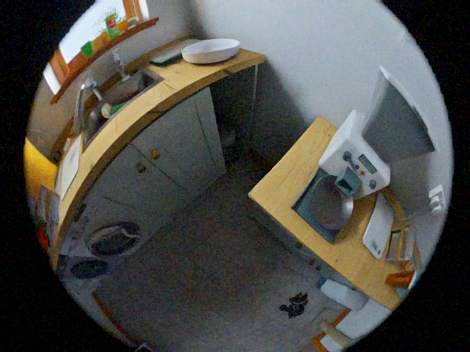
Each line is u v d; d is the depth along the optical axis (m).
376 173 0.204
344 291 0.377
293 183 0.358
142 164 0.407
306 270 0.789
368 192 0.248
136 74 0.467
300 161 0.388
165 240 0.915
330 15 0.150
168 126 0.404
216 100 0.985
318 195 0.323
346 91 0.323
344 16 0.120
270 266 0.836
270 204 0.335
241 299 0.696
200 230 0.973
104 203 0.323
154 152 0.395
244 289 0.745
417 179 0.172
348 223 0.294
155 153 0.397
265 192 0.349
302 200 0.324
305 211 0.311
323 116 0.479
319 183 0.321
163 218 0.786
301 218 0.315
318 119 0.470
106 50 0.268
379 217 0.267
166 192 0.651
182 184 0.713
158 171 0.499
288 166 0.381
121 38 0.288
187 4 0.367
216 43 0.471
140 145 0.356
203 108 0.470
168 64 0.453
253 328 0.516
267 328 0.505
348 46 0.199
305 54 0.340
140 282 0.676
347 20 0.125
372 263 0.206
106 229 0.395
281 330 0.470
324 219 0.293
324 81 0.368
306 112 0.538
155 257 0.832
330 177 0.315
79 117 0.264
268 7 0.250
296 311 0.568
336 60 0.271
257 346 0.352
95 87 0.321
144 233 0.774
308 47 0.309
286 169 0.377
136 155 0.363
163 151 0.457
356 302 0.274
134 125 0.293
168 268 0.799
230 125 1.018
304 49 0.326
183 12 0.410
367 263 0.213
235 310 0.637
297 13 0.216
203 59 0.373
